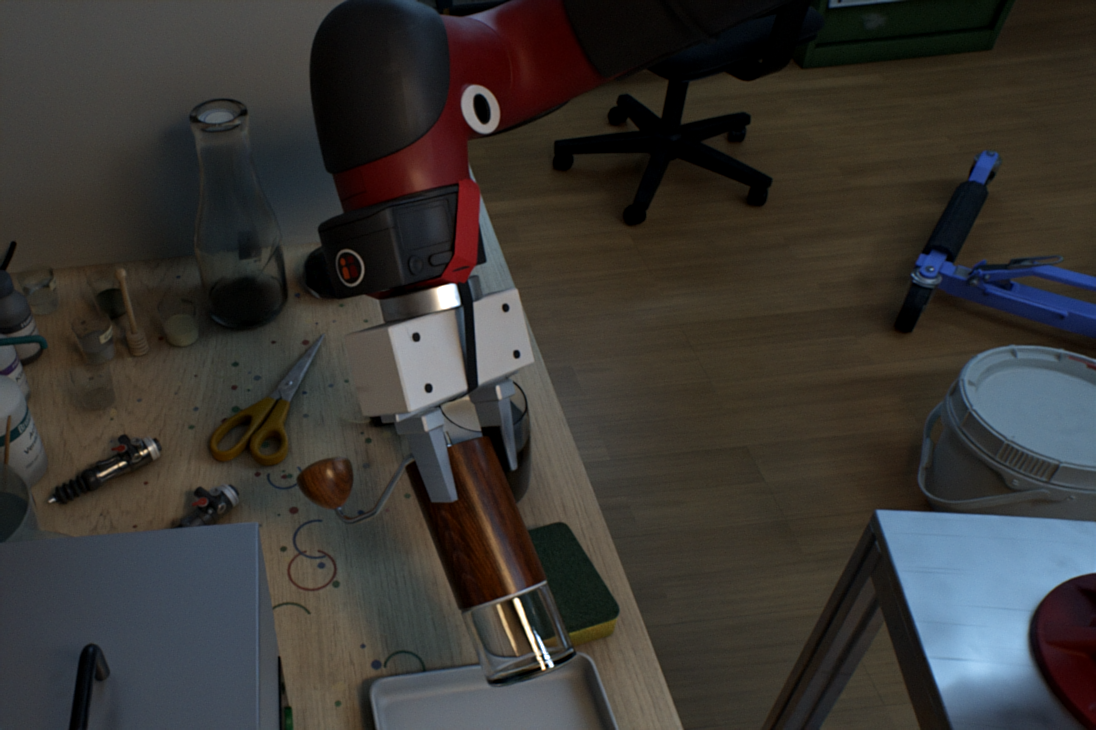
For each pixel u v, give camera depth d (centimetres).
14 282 117.5
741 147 282.2
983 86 297.3
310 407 98.5
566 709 73.2
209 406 99.7
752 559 181.5
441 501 62.0
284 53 102.4
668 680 165.4
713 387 214.1
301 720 74.4
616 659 76.1
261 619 56.9
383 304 62.5
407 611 80.5
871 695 160.6
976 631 83.4
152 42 100.6
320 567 84.3
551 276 246.1
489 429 66.1
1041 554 88.5
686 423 207.0
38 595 57.4
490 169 283.8
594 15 63.1
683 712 161.1
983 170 242.7
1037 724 77.5
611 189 271.8
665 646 170.0
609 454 202.4
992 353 178.4
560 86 67.6
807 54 309.1
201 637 54.5
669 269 244.6
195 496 87.8
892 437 200.1
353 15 58.8
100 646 54.6
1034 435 167.4
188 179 111.7
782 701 116.3
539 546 80.5
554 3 65.6
